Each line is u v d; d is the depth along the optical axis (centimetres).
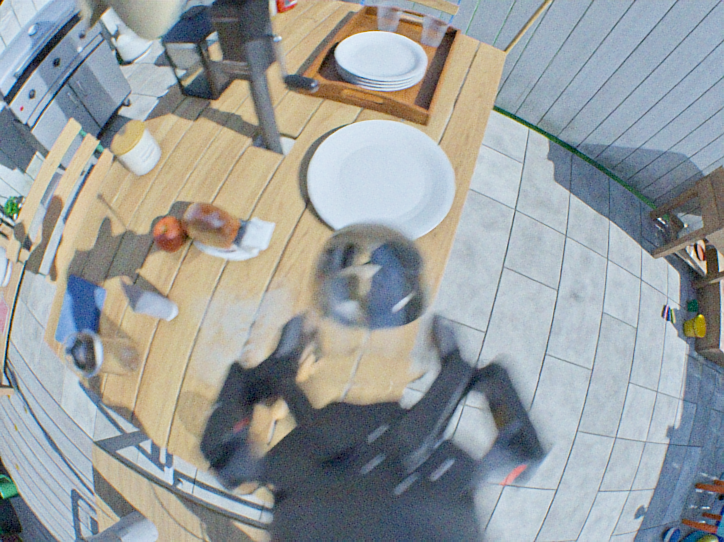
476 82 71.1
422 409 11.6
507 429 11.3
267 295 49.6
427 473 9.7
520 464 10.6
